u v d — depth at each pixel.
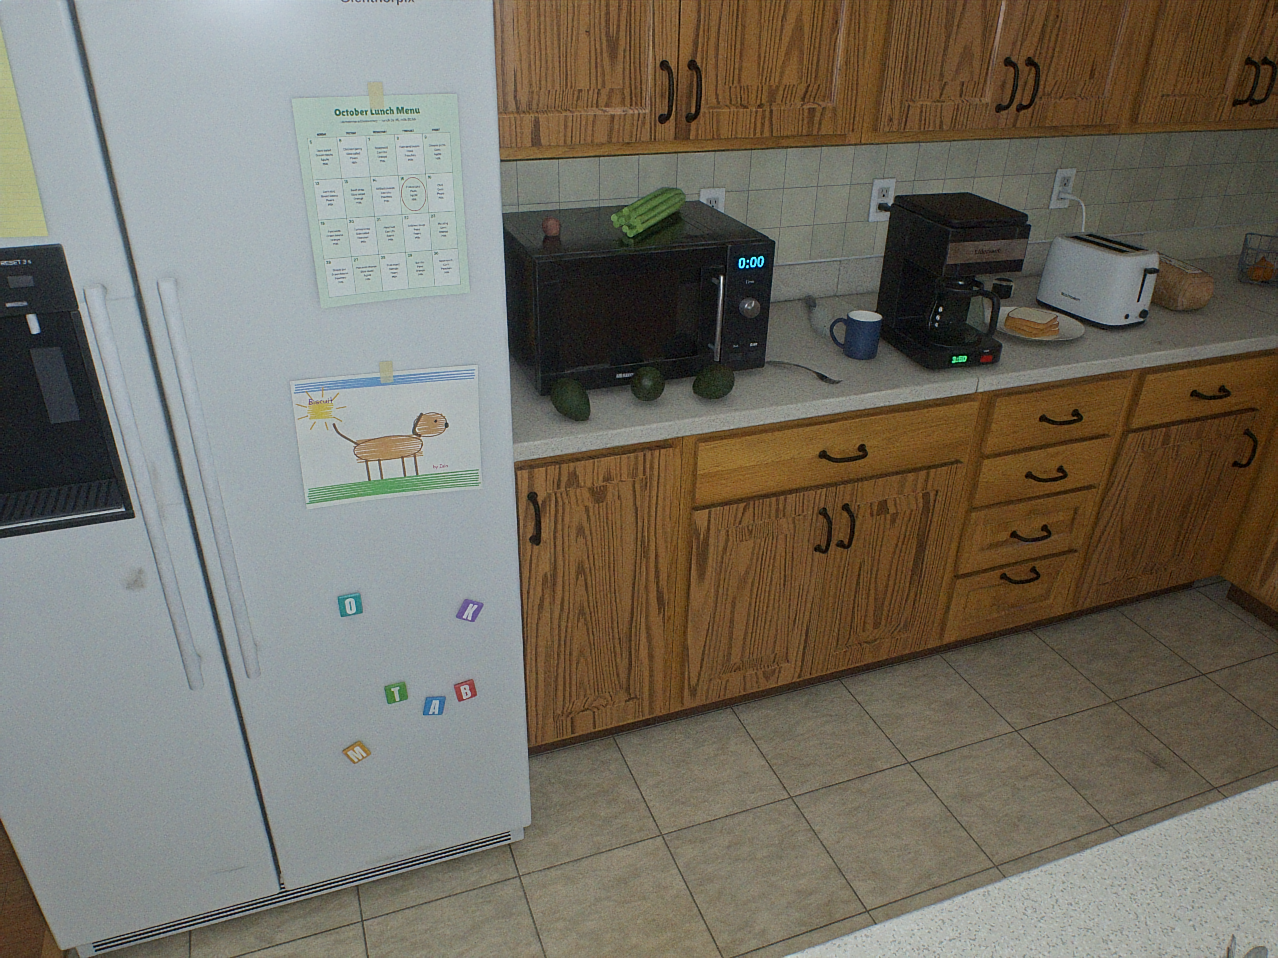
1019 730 2.455
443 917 1.944
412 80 1.269
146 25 1.136
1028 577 2.570
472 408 1.520
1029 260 2.823
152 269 1.263
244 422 1.403
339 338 1.395
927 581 2.419
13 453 1.407
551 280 1.855
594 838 2.129
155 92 1.171
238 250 1.290
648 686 2.242
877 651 2.477
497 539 1.655
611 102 1.880
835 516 2.200
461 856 2.078
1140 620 2.880
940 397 2.125
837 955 0.886
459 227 1.379
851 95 2.045
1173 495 2.620
